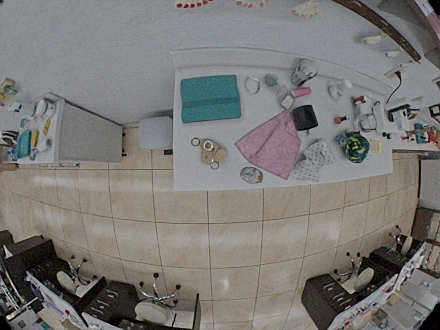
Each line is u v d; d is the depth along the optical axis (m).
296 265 1.404
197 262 1.412
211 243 1.420
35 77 0.333
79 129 0.791
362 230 1.410
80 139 0.807
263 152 0.537
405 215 1.402
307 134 0.542
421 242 0.722
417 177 1.426
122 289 1.221
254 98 0.556
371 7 0.136
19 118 0.593
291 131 0.538
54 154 0.578
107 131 1.119
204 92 0.516
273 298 1.387
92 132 0.930
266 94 0.557
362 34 0.255
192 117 0.513
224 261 1.412
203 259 1.414
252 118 0.553
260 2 0.241
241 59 0.516
